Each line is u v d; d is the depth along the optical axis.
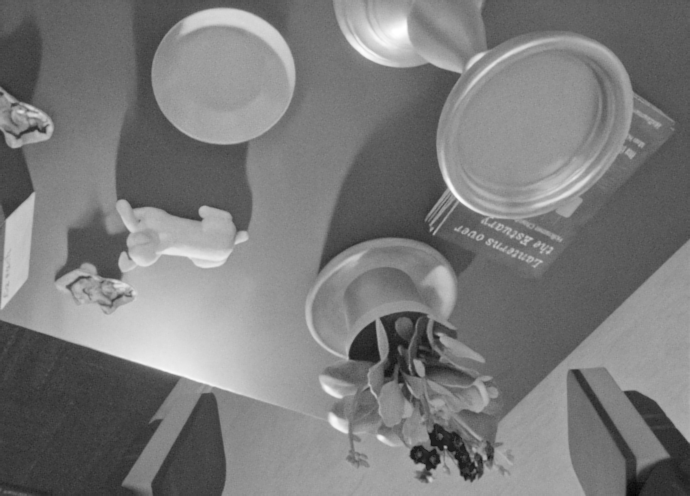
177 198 0.674
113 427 2.144
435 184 0.718
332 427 1.352
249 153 0.659
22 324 0.729
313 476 1.346
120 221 0.678
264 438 1.560
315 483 1.332
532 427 0.951
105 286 0.711
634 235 0.809
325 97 0.639
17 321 0.726
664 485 0.099
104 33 0.572
